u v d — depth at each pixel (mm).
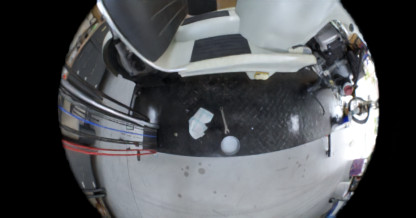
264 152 443
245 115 507
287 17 119
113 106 746
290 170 545
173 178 555
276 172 553
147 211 392
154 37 161
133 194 447
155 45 179
